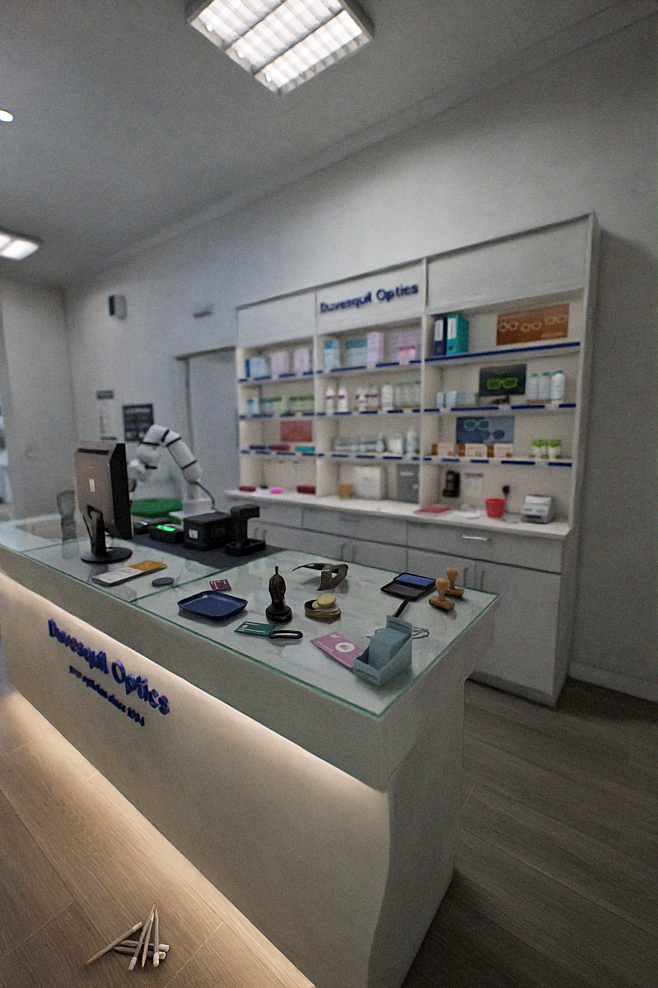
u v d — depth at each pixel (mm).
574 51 2115
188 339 4197
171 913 1283
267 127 2732
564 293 2147
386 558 2622
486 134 2395
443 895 1315
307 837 993
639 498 2169
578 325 2229
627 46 1995
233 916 1273
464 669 1070
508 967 1146
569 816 1582
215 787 1203
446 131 2522
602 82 2065
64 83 2363
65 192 3451
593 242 1991
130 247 4497
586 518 2321
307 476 3466
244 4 1872
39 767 1845
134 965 1151
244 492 3414
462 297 2344
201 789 1249
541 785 1719
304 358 3078
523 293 2147
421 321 2691
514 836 1508
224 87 2405
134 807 1644
